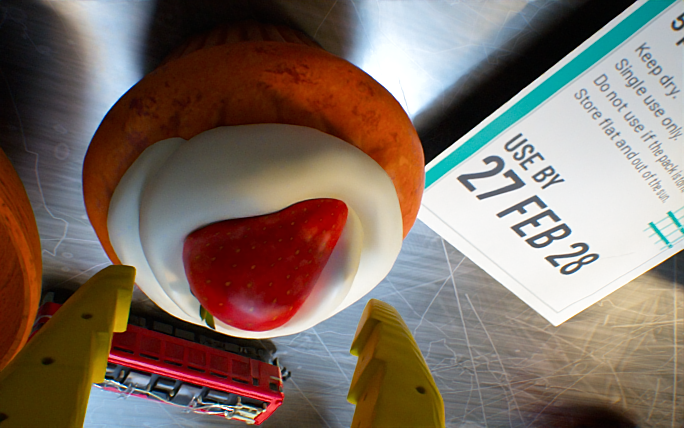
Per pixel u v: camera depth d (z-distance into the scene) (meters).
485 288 0.240
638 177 0.181
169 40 0.160
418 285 0.233
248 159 0.111
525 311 0.252
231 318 0.118
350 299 0.141
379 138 0.129
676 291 0.259
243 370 0.225
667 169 0.180
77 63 0.160
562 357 0.277
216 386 0.215
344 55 0.169
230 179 0.111
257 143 0.112
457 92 0.182
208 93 0.117
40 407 0.080
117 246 0.127
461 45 0.173
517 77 0.182
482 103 0.186
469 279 0.235
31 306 0.139
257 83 0.118
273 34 0.143
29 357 0.086
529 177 0.183
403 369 0.105
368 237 0.129
